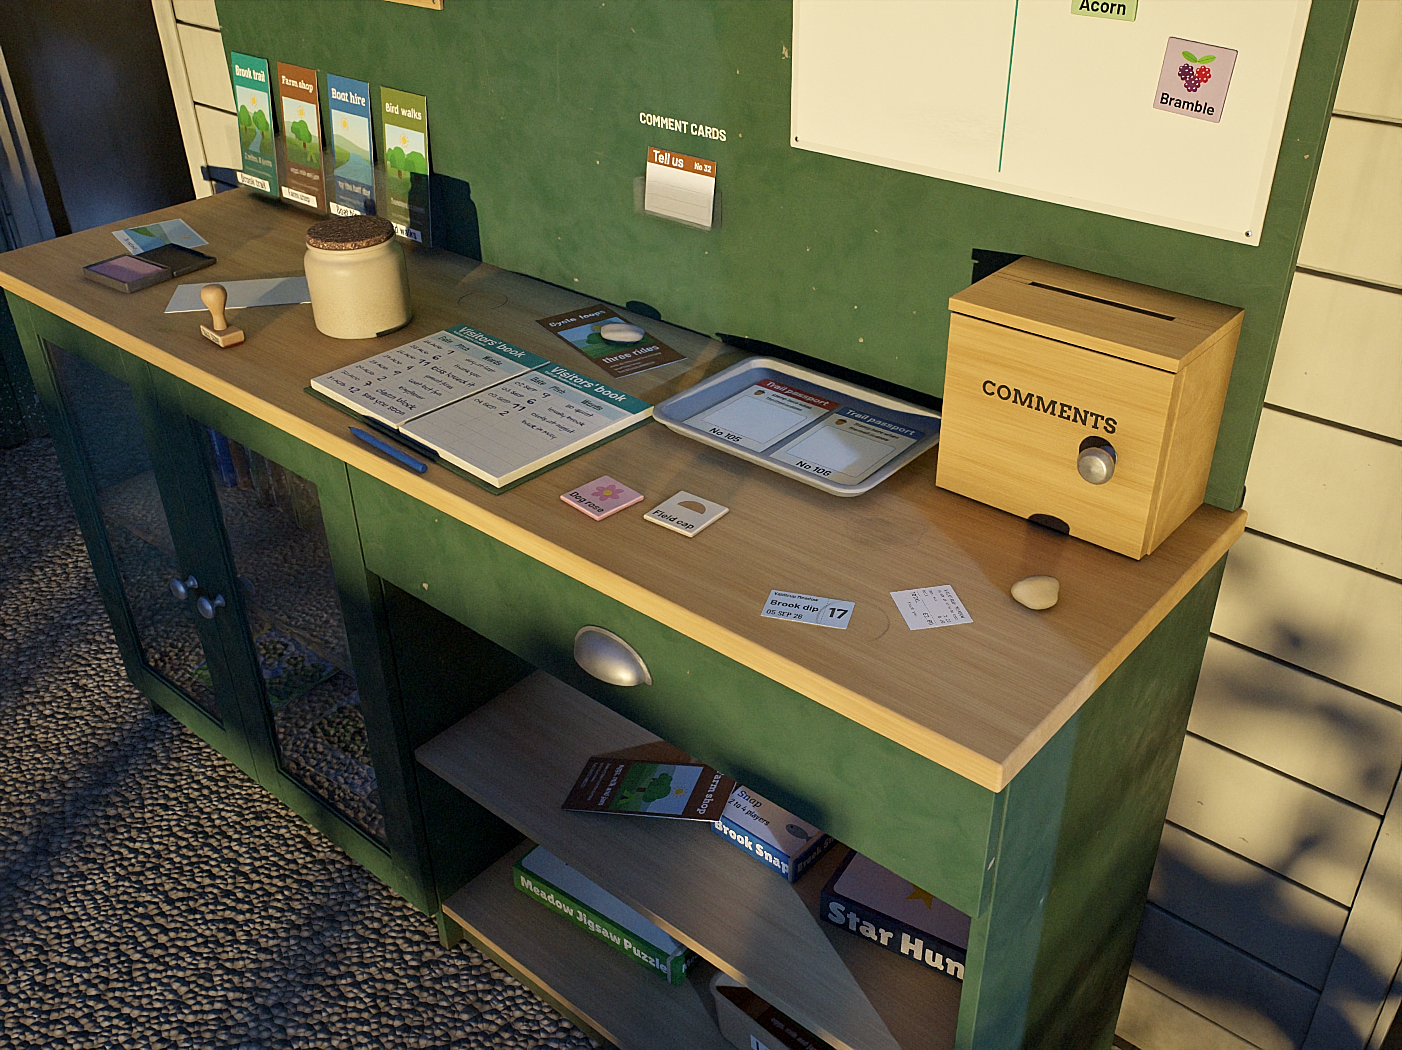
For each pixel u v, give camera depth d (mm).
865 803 1106
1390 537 1224
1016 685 1034
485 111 1720
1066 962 1350
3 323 3146
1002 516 1251
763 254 1505
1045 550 1199
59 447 2063
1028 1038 1336
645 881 1512
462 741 1725
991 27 1201
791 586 1157
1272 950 1520
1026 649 1074
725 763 1218
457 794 1812
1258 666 1376
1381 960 1417
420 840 1788
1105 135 1172
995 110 1233
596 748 1708
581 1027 1794
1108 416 1136
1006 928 1139
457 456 1342
